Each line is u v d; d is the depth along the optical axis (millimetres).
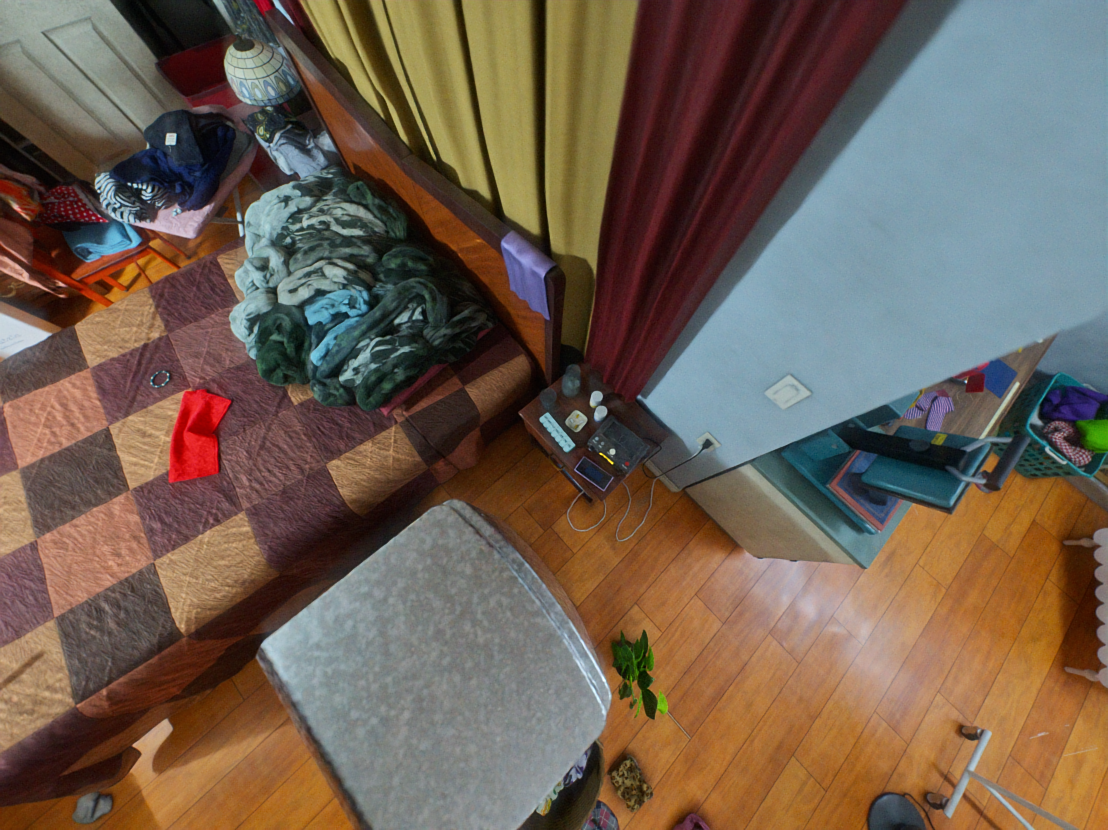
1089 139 394
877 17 387
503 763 867
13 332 1945
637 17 534
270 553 1315
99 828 1488
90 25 1887
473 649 937
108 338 1530
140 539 1304
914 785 1714
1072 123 395
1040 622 1984
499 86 830
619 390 1539
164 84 2180
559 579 1896
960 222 509
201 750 1587
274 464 1411
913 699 1827
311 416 1479
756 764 1700
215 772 1567
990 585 2030
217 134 1726
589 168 846
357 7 995
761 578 1963
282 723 1634
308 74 1481
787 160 537
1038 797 1731
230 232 2439
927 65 442
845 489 1212
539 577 1097
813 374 856
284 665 900
